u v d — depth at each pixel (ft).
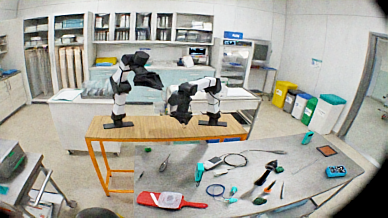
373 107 12.106
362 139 7.314
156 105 7.688
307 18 10.259
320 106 8.397
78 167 6.062
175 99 3.138
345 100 7.531
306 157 3.139
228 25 12.593
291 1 11.393
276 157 3.267
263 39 13.207
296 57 12.120
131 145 7.898
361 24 6.104
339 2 7.086
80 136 6.332
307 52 10.913
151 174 2.869
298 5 10.775
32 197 3.349
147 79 2.860
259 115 11.240
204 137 4.095
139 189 2.486
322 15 8.818
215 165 3.087
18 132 7.731
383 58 12.937
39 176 5.125
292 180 2.521
